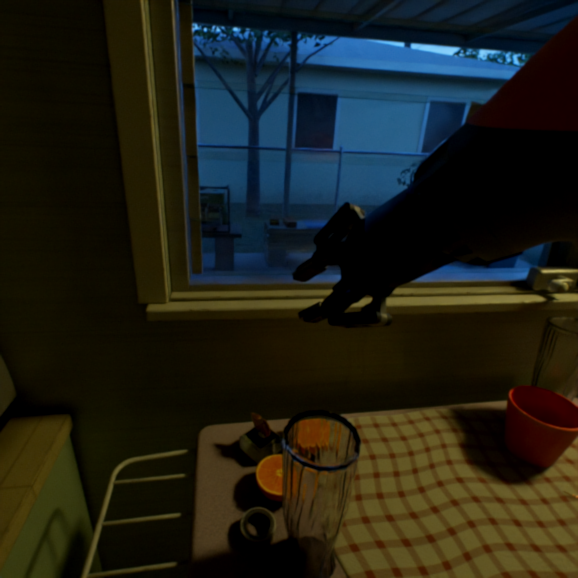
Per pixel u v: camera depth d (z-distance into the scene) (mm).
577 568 466
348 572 451
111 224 561
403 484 569
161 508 814
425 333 728
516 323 751
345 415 706
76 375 654
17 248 555
